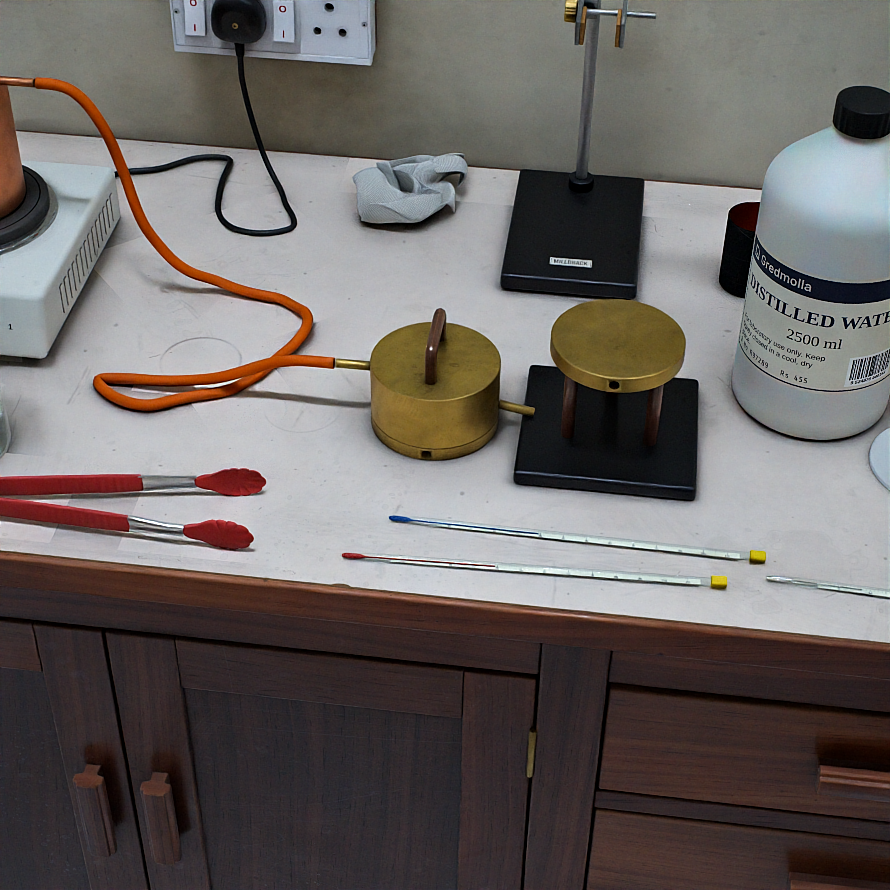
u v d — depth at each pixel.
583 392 1.409
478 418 1.346
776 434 1.390
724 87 1.637
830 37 1.588
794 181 1.267
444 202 1.642
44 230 1.488
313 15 1.597
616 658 1.291
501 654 1.306
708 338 1.495
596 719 1.333
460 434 1.345
